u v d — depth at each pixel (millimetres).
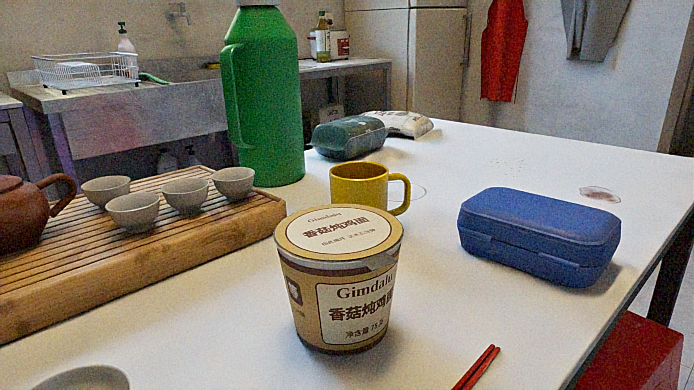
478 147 1003
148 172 2327
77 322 445
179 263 520
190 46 2315
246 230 576
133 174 2275
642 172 815
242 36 701
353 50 2955
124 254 488
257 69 714
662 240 570
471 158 926
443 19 2716
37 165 1507
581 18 2344
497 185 773
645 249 550
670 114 2387
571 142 1020
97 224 565
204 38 2357
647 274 567
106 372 345
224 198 637
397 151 991
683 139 3369
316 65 2371
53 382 335
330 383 360
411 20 2563
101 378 346
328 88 3060
